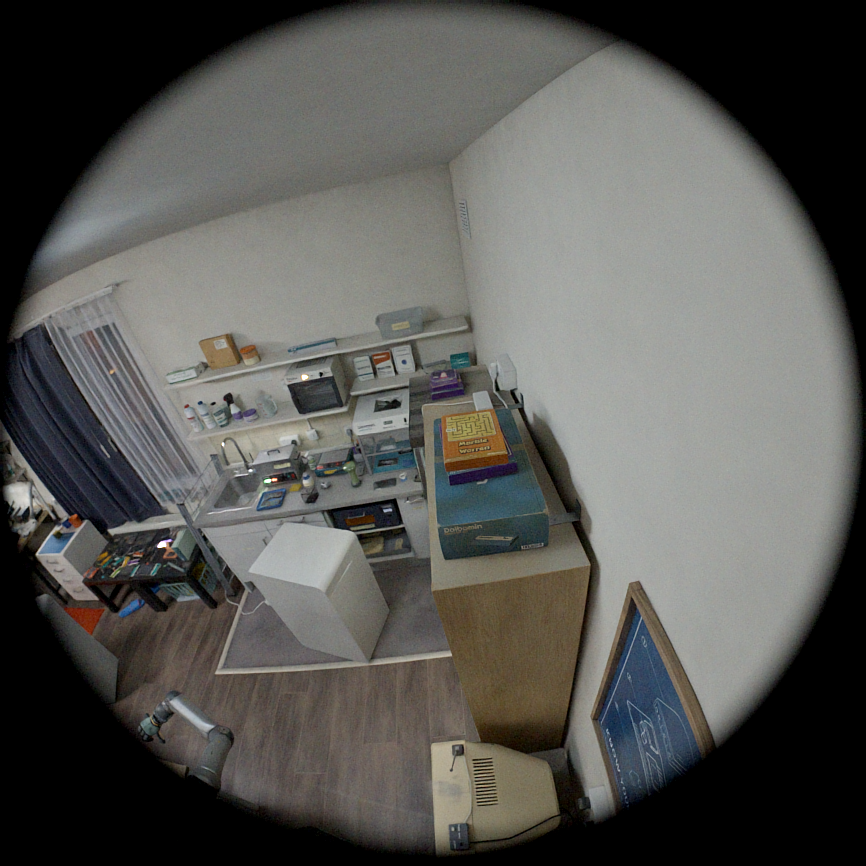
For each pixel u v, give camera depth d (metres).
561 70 0.410
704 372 0.310
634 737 0.573
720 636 0.327
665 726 0.450
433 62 0.329
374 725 1.982
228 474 2.845
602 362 0.528
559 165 0.525
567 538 0.733
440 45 0.284
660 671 0.463
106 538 3.361
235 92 0.282
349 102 0.418
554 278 0.663
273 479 2.589
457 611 0.733
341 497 2.396
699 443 0.334
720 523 0.317
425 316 2.367
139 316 2.254
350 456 2.669
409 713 2.013
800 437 0.216
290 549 2.072
